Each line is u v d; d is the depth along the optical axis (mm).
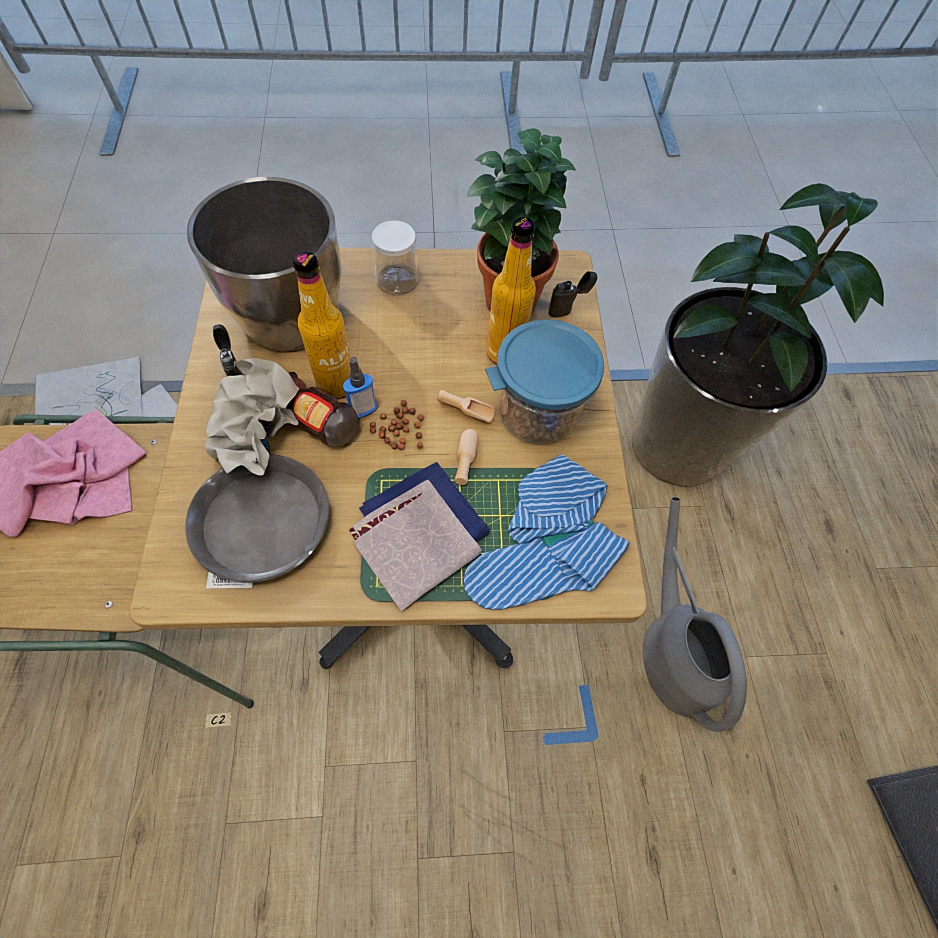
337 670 1401
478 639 1400
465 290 962
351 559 751
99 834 1245
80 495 1075
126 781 1288
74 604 1000
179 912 1190
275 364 800
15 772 1291
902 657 1458
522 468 815
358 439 831
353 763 1315
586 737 1352
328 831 1257
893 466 1699
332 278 813
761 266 1110
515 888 1222
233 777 1296
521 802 1291
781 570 1548
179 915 1188
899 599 1524
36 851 1230
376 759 1319
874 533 1604
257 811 1269
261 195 837
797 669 1437
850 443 1730
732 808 1300
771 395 1285
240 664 1401
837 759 1351
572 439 841
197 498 760
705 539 1580
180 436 824
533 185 760
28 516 1047
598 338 926
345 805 1278
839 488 1662
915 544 1593
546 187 711
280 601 725
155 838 1244
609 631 1462
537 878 1231
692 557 1556
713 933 1202
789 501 1639
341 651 1380
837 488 1662
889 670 1443
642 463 1661
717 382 1295
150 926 1180
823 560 1564
